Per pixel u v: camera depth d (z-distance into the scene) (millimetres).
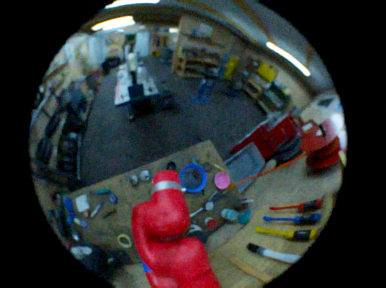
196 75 3057
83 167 1017
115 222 340
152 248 91
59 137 488
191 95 2520
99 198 376
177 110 2092
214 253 237
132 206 429
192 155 676
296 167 399
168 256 77
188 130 1882
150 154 1491
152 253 80
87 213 272
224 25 1454
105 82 2264
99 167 1142
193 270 56
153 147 1559
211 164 658
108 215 346
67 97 633
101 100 1809
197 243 103
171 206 137
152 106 2005
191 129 1910
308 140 252
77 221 189
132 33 472
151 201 155
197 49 2299
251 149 1157
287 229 116
